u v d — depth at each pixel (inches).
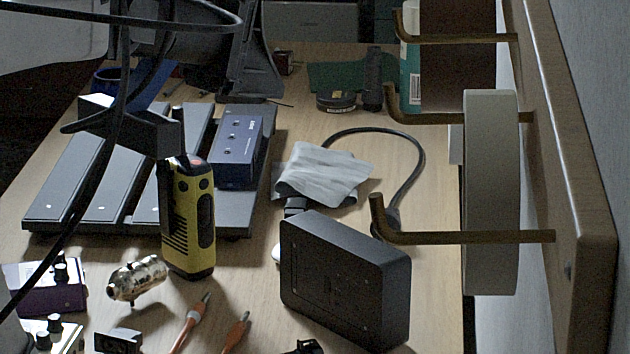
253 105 74.59
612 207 17.43
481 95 24.06
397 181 68.04
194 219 56.09
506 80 41.07
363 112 77.56
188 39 44.39
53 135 73.91
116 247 60.75
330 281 52.80
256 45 47.48
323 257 52.74
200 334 53.36
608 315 17.08
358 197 66.14
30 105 165.05
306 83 82.39
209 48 45.17
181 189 55.48
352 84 81.60
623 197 16.50
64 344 49.68
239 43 45.46
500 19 45.33
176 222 56.66
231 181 64.17
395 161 70.55
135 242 61.26
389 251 51.37
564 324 17.71
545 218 21.07
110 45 39.92
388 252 51.29
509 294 24.36
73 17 32.60
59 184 63.93
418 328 53.88
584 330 17.16
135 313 54.94
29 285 34.28
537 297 27.83
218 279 57.86
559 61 23.38
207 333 53.44
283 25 159.97
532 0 27.22
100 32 39.21
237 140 66.55
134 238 61.65
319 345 50.72
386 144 72.83
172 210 56.20
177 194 56.02
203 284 57.41
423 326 54.04
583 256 16.76
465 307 67.86
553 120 20.68
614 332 16.76
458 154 50.19
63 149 72.07
